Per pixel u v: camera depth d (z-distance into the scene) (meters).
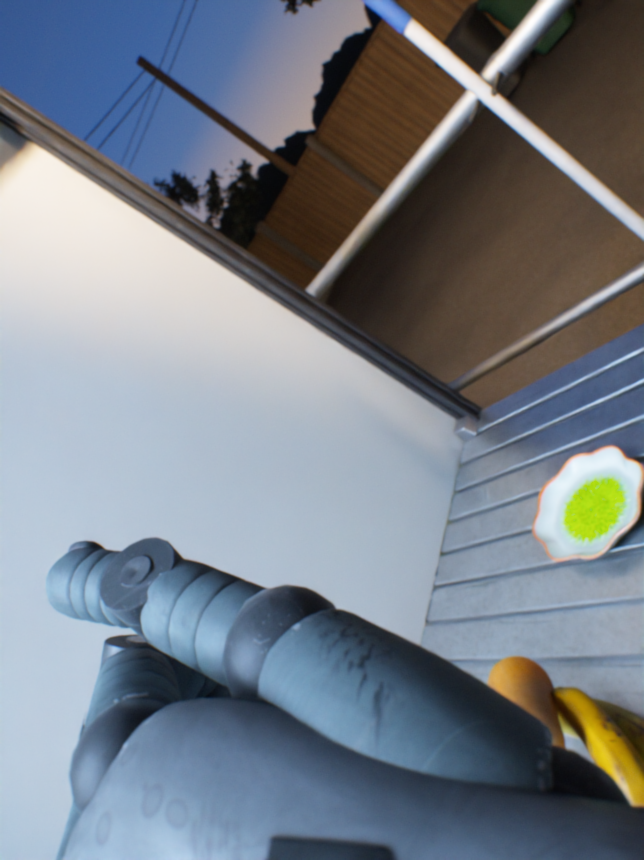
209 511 0.693
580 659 0.549
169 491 0.678
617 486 0.599
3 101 0.730
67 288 0.711
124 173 0.779
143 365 0.721
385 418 0.882
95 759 0.076
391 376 0.915
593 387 0.729
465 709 0.067
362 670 0.073
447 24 7.516
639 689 0.475
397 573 0.789
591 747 0.416
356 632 0.081
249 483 0.732
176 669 0.126
